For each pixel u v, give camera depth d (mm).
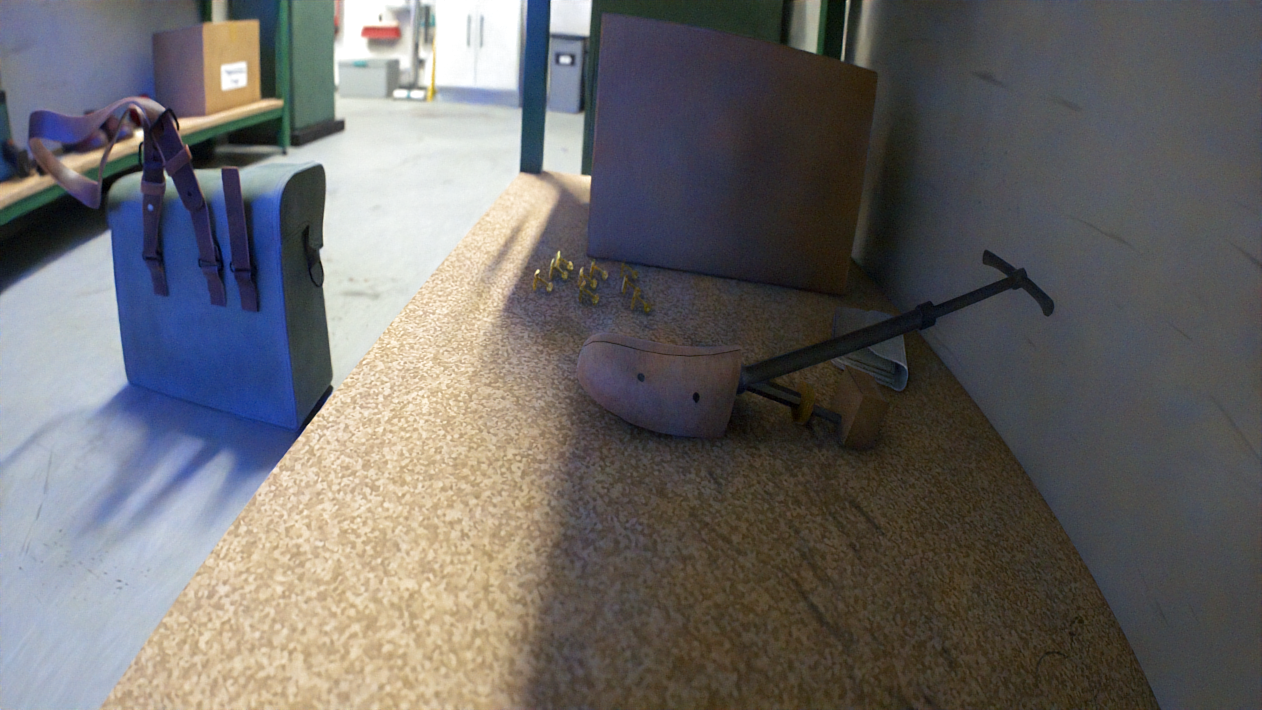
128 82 1553
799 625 218
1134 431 187
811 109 521
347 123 2697
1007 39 354
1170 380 154
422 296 496
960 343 444
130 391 630
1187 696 81
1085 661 152
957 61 453
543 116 935
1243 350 84
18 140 1096
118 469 504
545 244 641
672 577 247
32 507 415
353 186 1599
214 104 1616
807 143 533
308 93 2181
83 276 932
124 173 1603
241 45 1714
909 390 403
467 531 266
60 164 527
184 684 168
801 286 582
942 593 220
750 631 218
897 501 286
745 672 200
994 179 390
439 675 197
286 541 244
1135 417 187
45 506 423
